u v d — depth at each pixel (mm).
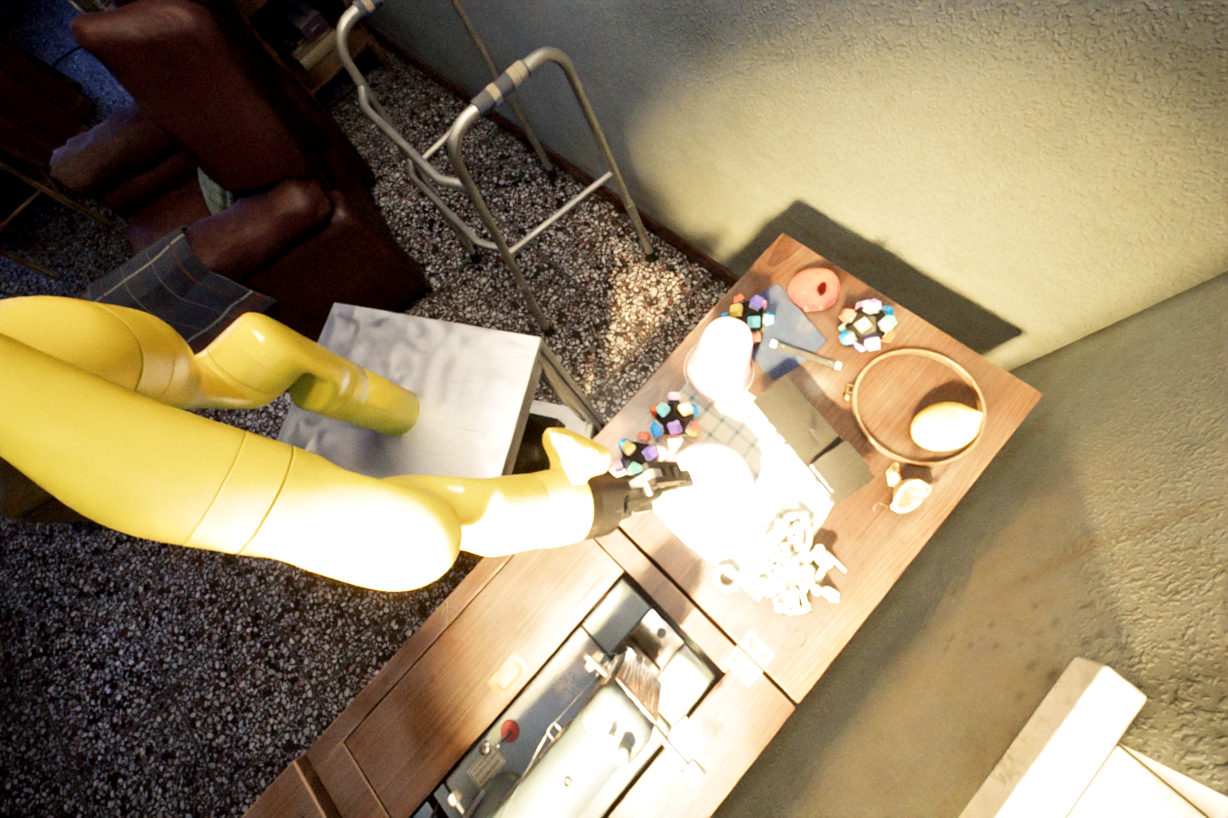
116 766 1451
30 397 196
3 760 1519
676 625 789
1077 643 385
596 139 1091
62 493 209
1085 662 333
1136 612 362
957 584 584
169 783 1409
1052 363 825
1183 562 360
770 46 803
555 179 1830
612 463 699
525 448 1264
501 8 1302
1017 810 304
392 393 740
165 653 1532
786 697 581
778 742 667
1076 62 541
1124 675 335
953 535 679
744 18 798
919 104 701
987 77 614
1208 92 486
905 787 424
